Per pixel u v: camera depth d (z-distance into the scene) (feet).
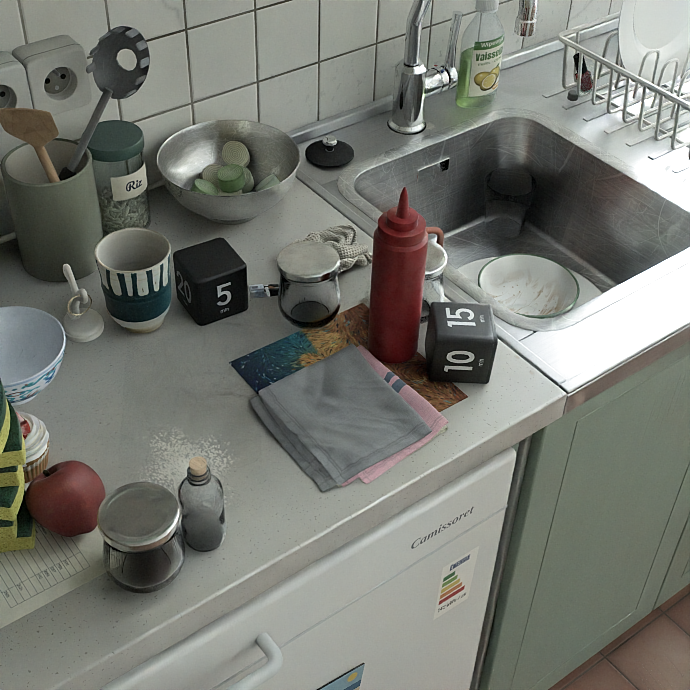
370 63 4.942
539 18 5.495
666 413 4.523
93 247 4.036
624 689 6.105
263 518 3.236
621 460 4.510
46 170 3.706
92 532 3.177
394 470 3.393
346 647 3.755
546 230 5.294
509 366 3.771
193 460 2.962
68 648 2.887
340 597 3.514
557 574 4.809
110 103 4.202
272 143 4.488
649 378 4.199
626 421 4.307
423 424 3.476
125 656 2.919
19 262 4.143
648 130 5.054
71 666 2.846
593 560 4.998
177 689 3.202
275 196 4.186
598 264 5.085
